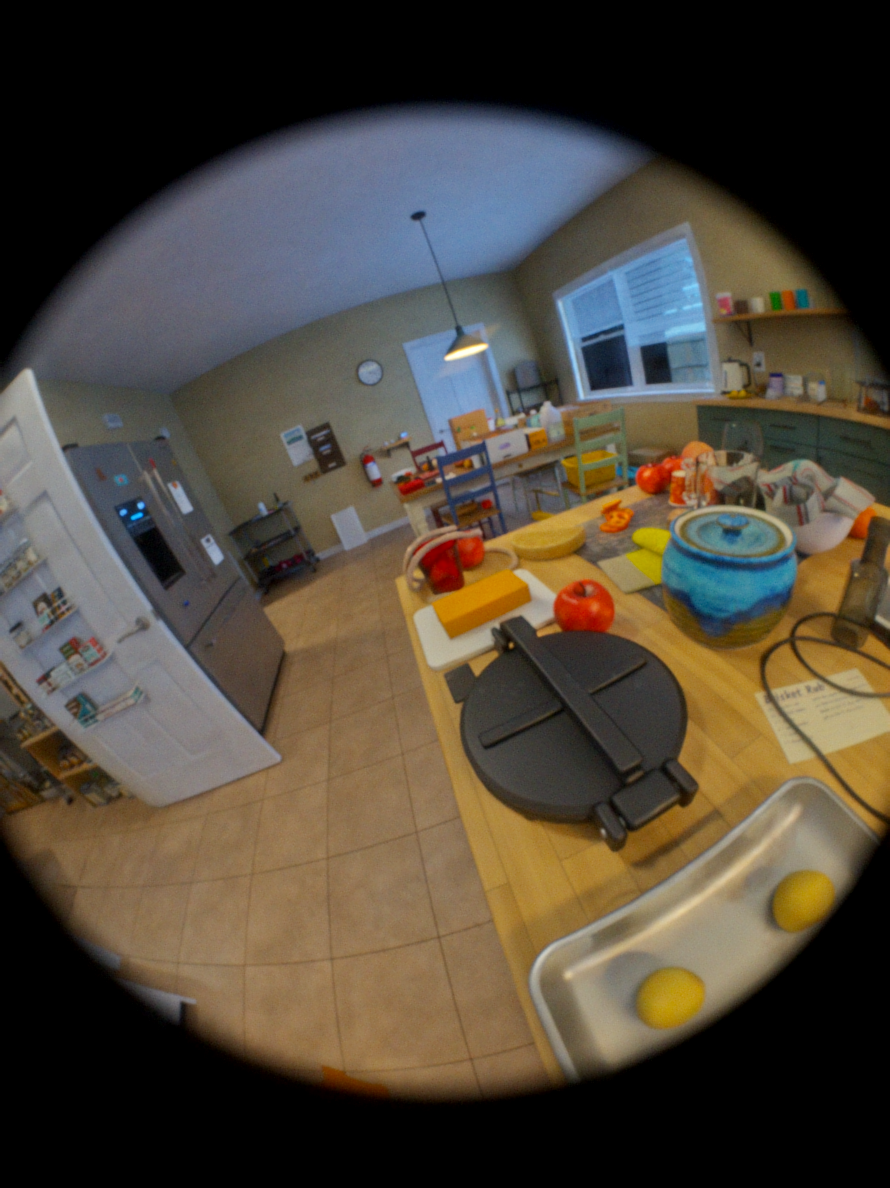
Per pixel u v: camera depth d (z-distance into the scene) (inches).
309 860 42.31
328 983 26.56
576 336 119.50
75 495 31.79
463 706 12.50
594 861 7.55
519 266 119.70
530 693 11.84
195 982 25.62
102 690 43.35
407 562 21.84
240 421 132.36
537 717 10.64
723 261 46.79
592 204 66.62
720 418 62.57
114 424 76.73
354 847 42.86
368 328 127.12
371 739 60.38
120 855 46.69
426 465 107.36
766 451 54.80
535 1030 4.35
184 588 58.99
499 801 10.09
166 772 53.78
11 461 25.39
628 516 22.28
